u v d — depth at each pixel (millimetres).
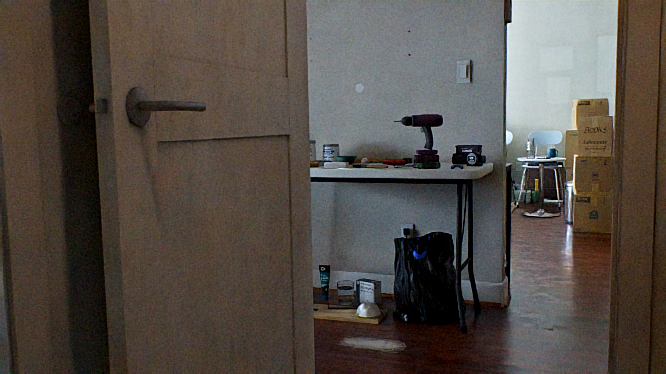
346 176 2919
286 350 1698
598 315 3053
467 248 3287
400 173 2821
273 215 1601
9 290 990
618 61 1512
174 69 1142
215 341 1317
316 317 3091
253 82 1462
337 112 3478
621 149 1495
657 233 1485
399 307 3068
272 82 1567
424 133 3104
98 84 981
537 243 4875
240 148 1417
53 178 1076
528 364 2455
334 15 3426
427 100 3285
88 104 1148
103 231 1007
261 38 1517
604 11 7717
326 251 3590
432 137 3097
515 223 5850
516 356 2541
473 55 3175
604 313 3082
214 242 1307
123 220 1006
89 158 1153
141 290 1054
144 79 1055
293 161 1710
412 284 2962
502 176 3184
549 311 3132
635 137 1469
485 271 3265
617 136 1530
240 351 1431
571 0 7841
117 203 994
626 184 1486
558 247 4706
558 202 6693
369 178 2930
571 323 2941
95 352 1177
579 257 4349
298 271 1757
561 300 3319
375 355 2583
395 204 3408
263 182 1540
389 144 3386
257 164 1505
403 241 3014
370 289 3297
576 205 5322
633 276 1501
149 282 1076
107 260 1011
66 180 1103
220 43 1321
